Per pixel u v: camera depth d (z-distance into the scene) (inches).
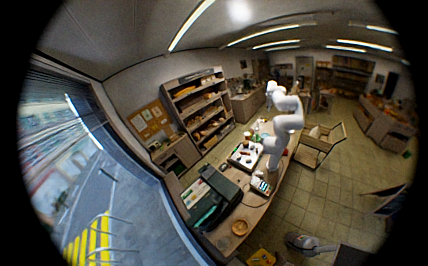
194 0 13.22
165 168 63.77
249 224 17.05
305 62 165.10
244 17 28.87
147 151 61.44
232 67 105.36
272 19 29.14
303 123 13.43
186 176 76.00
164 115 66.45
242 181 29.08
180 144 68.28
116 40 13.10
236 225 17.62
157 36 26.44
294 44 88.45
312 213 24.79
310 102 84.49
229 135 108.11
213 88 87.80
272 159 25.81
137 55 32.25
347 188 19.96
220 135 106.05
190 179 72.49
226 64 97.20
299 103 14.02
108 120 27.55
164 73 57.27
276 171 27.64
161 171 59.92
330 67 82.92
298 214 28.84
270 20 30.65
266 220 34.06
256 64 130.60
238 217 19.59
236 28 42.37
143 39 22.89
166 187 50.43
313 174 42.24
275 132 16.47
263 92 136.11
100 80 25.21
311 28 28.18
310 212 25.91
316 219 20.83
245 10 22.49
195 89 65.24
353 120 48.63
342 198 18.61
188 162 77.74
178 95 60.39
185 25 21.23
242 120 114.76
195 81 76.70
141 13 9.86
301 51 113.01
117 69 30.44
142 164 45.04
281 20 28.59
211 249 19.72
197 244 21.01
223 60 92.41
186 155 74.60
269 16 26.29
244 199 23.74
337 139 48.93
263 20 31.50
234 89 116.67
